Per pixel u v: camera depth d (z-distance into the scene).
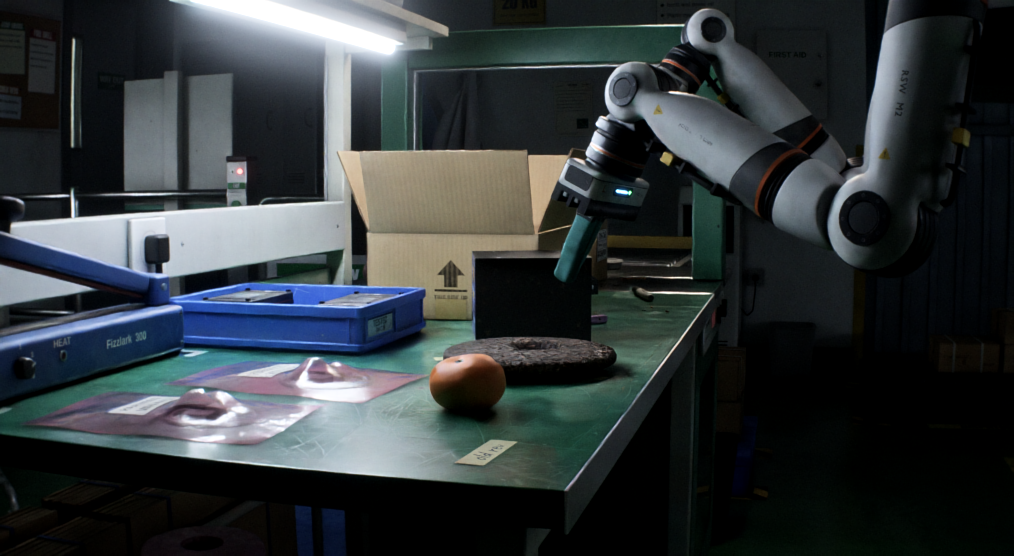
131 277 1.228
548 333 1.401
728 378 3.522
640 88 1.095
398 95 2.381
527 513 0.746
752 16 5.453
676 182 5.638
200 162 3.785
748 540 2.958
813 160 0.980
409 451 0.844
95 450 0.836
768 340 5.590
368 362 1.254
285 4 1.427
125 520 1.610
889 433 4.176
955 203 5.540
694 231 2.245
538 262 1.391
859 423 4.365
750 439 3.571
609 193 1.129
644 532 2.083
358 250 6.007
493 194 1.570
